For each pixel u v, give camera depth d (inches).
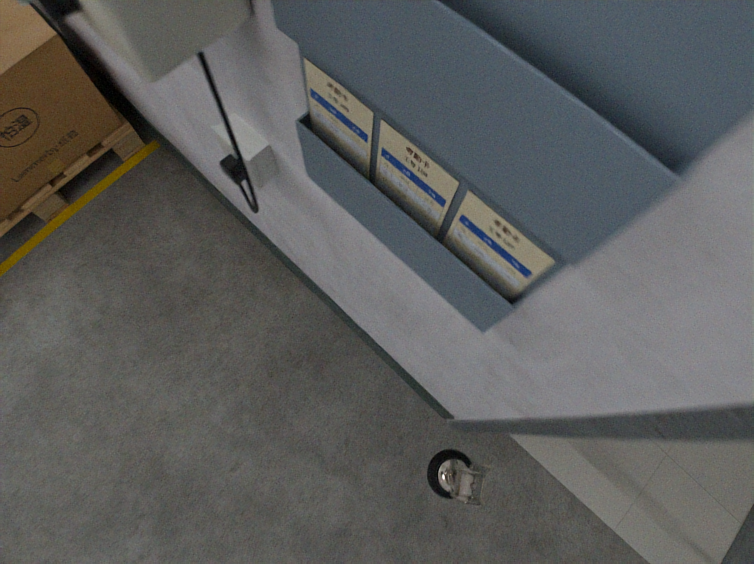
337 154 17.68
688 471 52.30
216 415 52.46
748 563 44.26
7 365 52.88
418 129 12.08
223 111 20.34
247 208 49.01
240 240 60.00
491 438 52.98
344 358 55.39
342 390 54.10
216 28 14.79
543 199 10.36
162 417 52.04
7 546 45.65
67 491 48.49
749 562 44.24
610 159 8.10
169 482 49.66
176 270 58.20
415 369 44.16
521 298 16.02
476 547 48.86
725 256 8.60
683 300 10.42
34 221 59.61
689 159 7.61
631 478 51.89
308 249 40.27
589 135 8.07
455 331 25.65
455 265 16.74
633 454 52.86
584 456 52.63
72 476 49.10
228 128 21.29
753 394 10.64
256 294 57.61
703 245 8.86
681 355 11.92
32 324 54.83
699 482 51.86
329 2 10.80
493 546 48.94
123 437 51.00
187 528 48.11
